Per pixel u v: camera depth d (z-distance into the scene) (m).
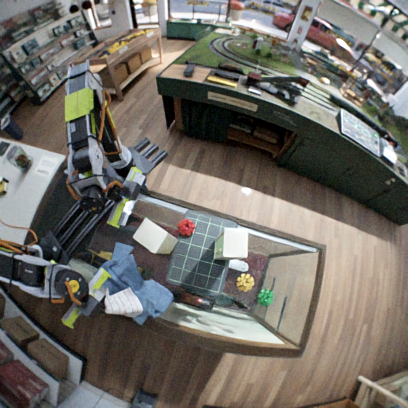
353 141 1.150
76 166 0.303
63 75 2.365
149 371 1.082
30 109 2.213
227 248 0.419
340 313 1.349
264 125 1.871
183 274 0.581
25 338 0.735
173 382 1.057
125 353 1.127
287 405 0.933
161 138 1.954
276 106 1.195
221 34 1.866
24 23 1.178
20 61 1.239
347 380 0.984
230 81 1.233
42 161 0.738
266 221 1.678
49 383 0.532
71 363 0.894
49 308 1.157
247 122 1.839
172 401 0.961
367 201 1.732
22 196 0.652
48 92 2.231
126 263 0.574
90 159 0.306
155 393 0.979
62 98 2.282
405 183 1.114
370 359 1.059
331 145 1.303
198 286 0.570
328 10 1.636
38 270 0.221
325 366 1.109
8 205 0.621
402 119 1.443
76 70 0.261
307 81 1.025
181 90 1.320
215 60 1.416
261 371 1.134
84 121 0.295
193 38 3.237
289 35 2.705
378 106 1.696
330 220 1.738
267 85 1.298
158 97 2.250
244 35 1.956
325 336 1.257
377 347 1.117
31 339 0.804
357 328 1.262
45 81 2.105
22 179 0.688
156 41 3.285
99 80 0.340
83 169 0.316
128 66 2.078
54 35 1.587
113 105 2.163
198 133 1.876
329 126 1.183
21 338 0.697
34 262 0.216
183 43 3.223
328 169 1.597
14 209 0.619
